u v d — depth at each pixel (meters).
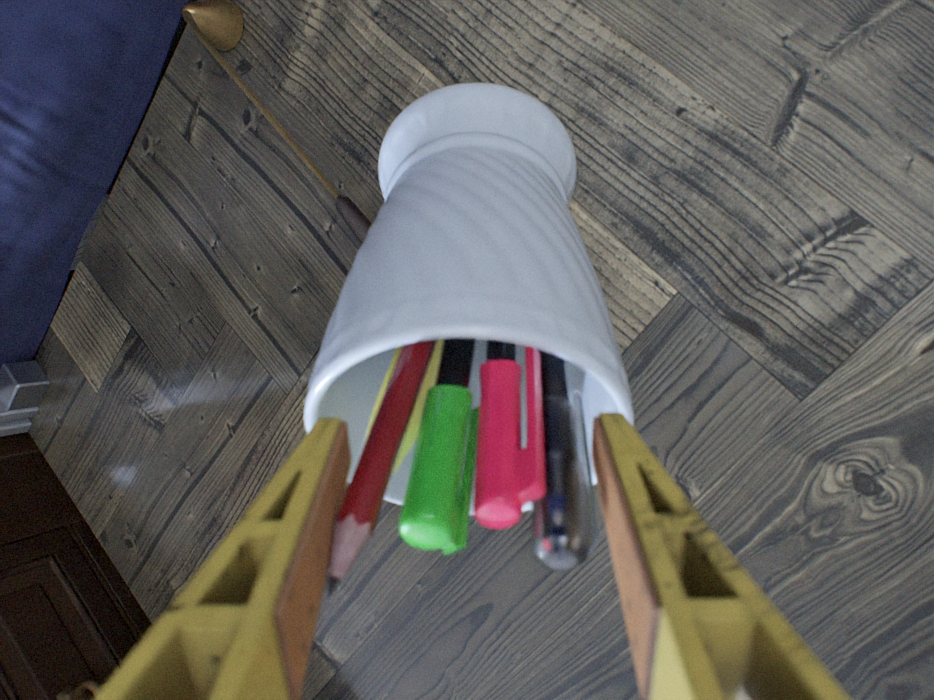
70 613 0.647
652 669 0.087
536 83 0.368
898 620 0.307
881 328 0.301
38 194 0.511
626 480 0.106
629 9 0.342
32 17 0.427
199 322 0.509
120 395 0.561
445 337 0.137
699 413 0.341
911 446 0.299
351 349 0.143
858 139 0.299
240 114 0.472
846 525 0.314
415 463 0.123
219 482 0.512
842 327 0.308
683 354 0.342
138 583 0.569
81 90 0.476
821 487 0.317
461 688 0.423
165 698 0.080
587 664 0.381
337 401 0.178
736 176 0.324
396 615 0.442
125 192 0.537
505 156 0.189
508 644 0.404
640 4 0.339
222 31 0.455
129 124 0.518
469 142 0.193
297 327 0.463
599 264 0.359
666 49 0.335
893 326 0.299
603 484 0.116
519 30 0.370
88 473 0.590
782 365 0.321
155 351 0.535
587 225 0.361
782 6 0.309
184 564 0.539
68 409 0.597
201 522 0.525
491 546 0.404
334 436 0.120
